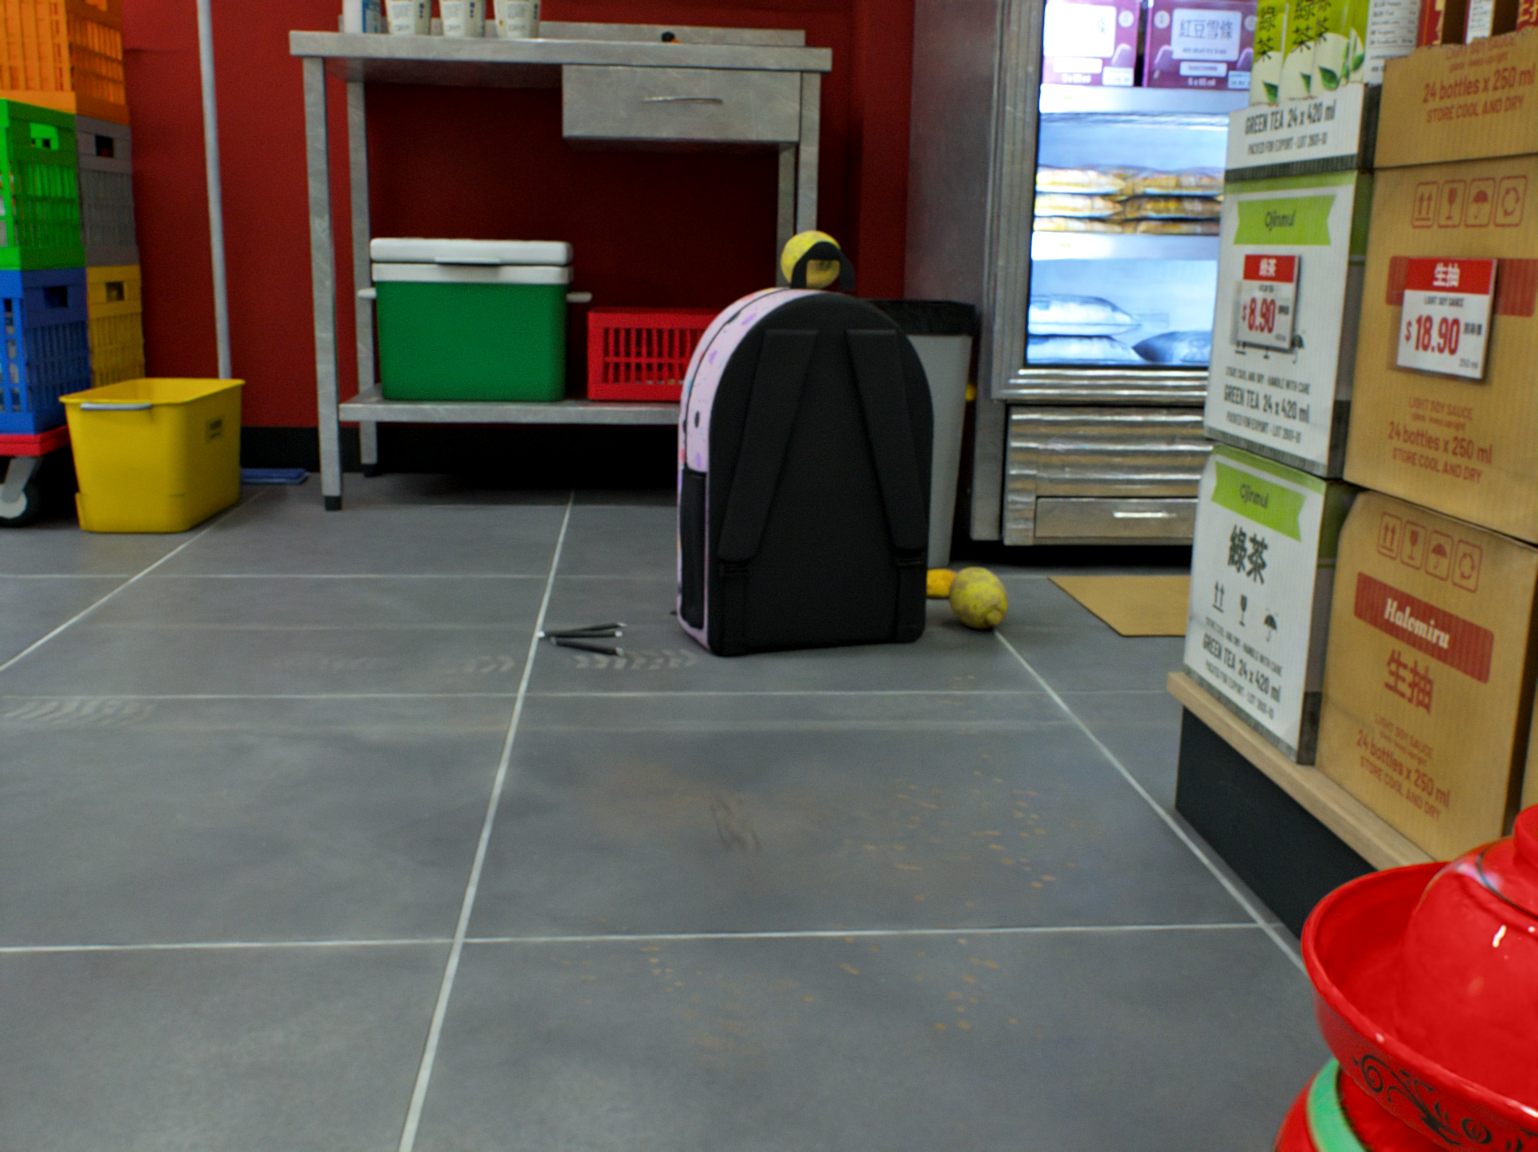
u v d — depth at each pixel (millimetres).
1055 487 2381
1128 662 1896
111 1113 885
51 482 3072
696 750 1536
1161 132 2959
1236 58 2401
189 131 3100
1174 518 2375
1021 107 2234
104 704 1645
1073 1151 867
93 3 2929
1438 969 545
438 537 2593
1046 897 1205
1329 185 1091
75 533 2564
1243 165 1244
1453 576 944
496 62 2666
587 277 3229
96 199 2806
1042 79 2233
